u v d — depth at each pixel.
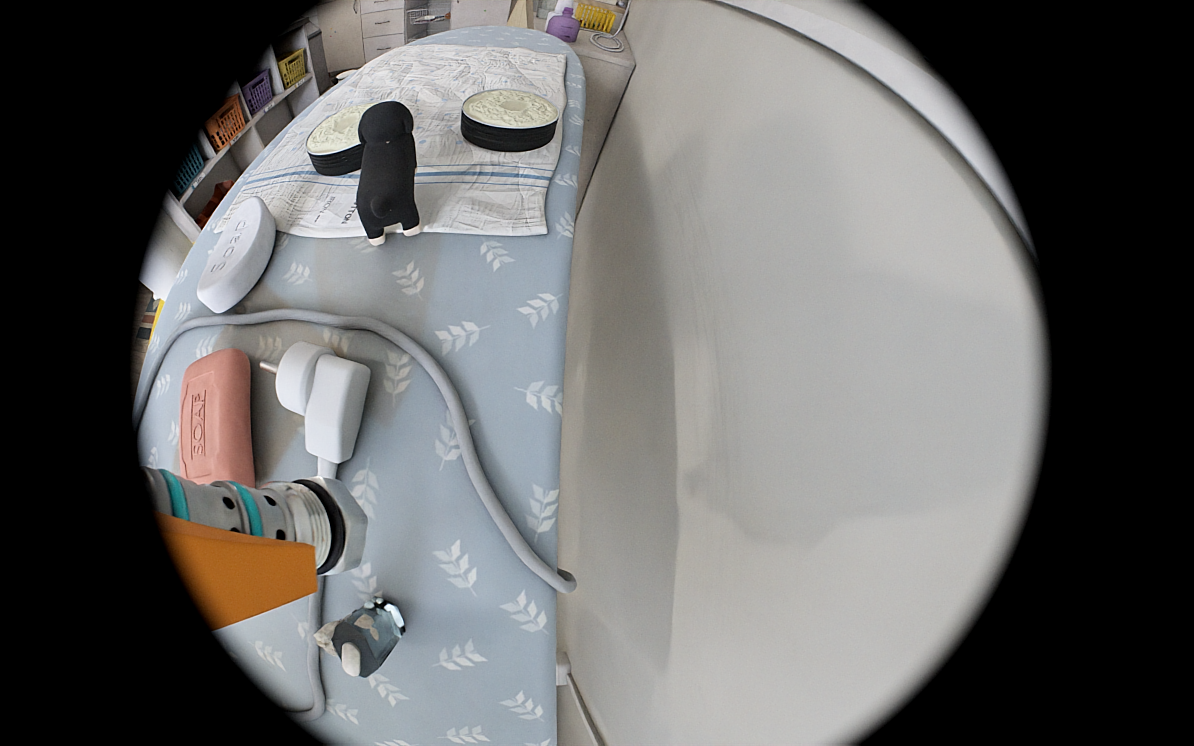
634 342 0.422
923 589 0.056
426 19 1.221
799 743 0.060
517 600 0.126
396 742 0.066
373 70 0.231
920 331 0.083
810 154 0.136
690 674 0.176
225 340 0.111
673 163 0.337
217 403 0.083
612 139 0.690
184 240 0.143
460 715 0.090
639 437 0.370
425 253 0.171
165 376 0.080
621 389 0.452
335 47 1.112
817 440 0.137
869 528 0.094
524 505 0.144
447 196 0.187
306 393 0.101
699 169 0.276
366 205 0.125
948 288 0.068
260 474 0.102
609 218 0.628
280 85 0.561
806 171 0.143
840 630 0.085
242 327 0.118
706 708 0.140
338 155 0.150
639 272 0.428
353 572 0.106
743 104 0.193
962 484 0.055
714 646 0.165
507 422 0.155
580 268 0.897
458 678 0.100
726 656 0.150
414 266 0.167
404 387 0.145
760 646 0.128
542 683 0.111
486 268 0.179
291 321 0.132
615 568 0.379
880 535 0.087
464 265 0.176
